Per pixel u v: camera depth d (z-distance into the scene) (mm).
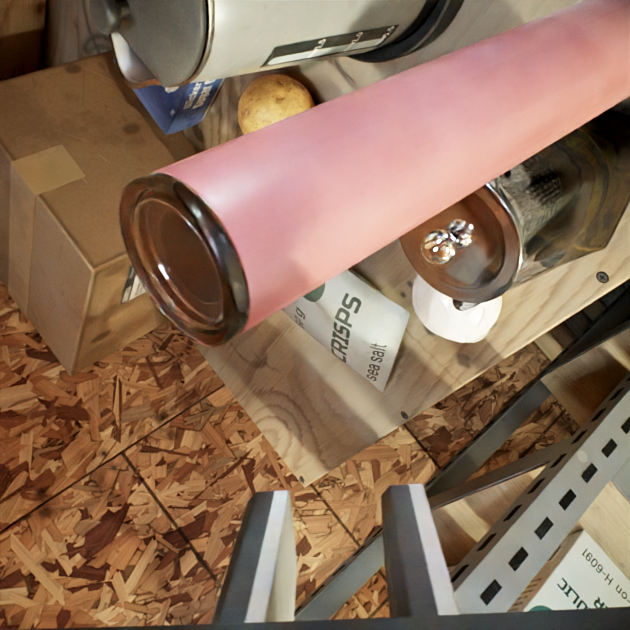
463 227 408
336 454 936
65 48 948
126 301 841
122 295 818
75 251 714
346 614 993
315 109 158
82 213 732
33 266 837
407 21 490
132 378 1034
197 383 1070
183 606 917
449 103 168
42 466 930
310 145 144
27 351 994
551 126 197
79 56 931
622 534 620
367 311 690
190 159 138
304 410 942
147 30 402
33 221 760
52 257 773
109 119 801
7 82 772
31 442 939
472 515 768
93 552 906
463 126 168
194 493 991
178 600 918
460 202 403
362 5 444
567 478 581
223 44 396
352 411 858
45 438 948
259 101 610
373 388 803
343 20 443
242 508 1007
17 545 876
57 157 750
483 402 1261
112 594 891
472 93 173
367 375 752
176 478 991
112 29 398
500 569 518
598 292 532
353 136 150
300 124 150
